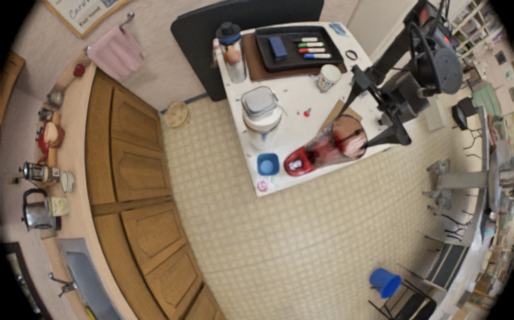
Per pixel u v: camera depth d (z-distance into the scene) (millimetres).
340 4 645
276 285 1121
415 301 613
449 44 88
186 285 793
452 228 1122
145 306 398
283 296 1102
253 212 1218
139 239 615
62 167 350
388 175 1253
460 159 1272
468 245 423
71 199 331
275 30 575
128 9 341
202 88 1221
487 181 379
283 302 1090
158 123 1173
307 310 1069
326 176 1256
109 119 622
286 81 573
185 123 1261
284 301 1092
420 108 121
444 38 89
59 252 279
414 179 1243
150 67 763
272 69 547
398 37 270
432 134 1319
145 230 691
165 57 751
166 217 942
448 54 77
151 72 806
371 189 1237
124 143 713
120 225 521
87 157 425
